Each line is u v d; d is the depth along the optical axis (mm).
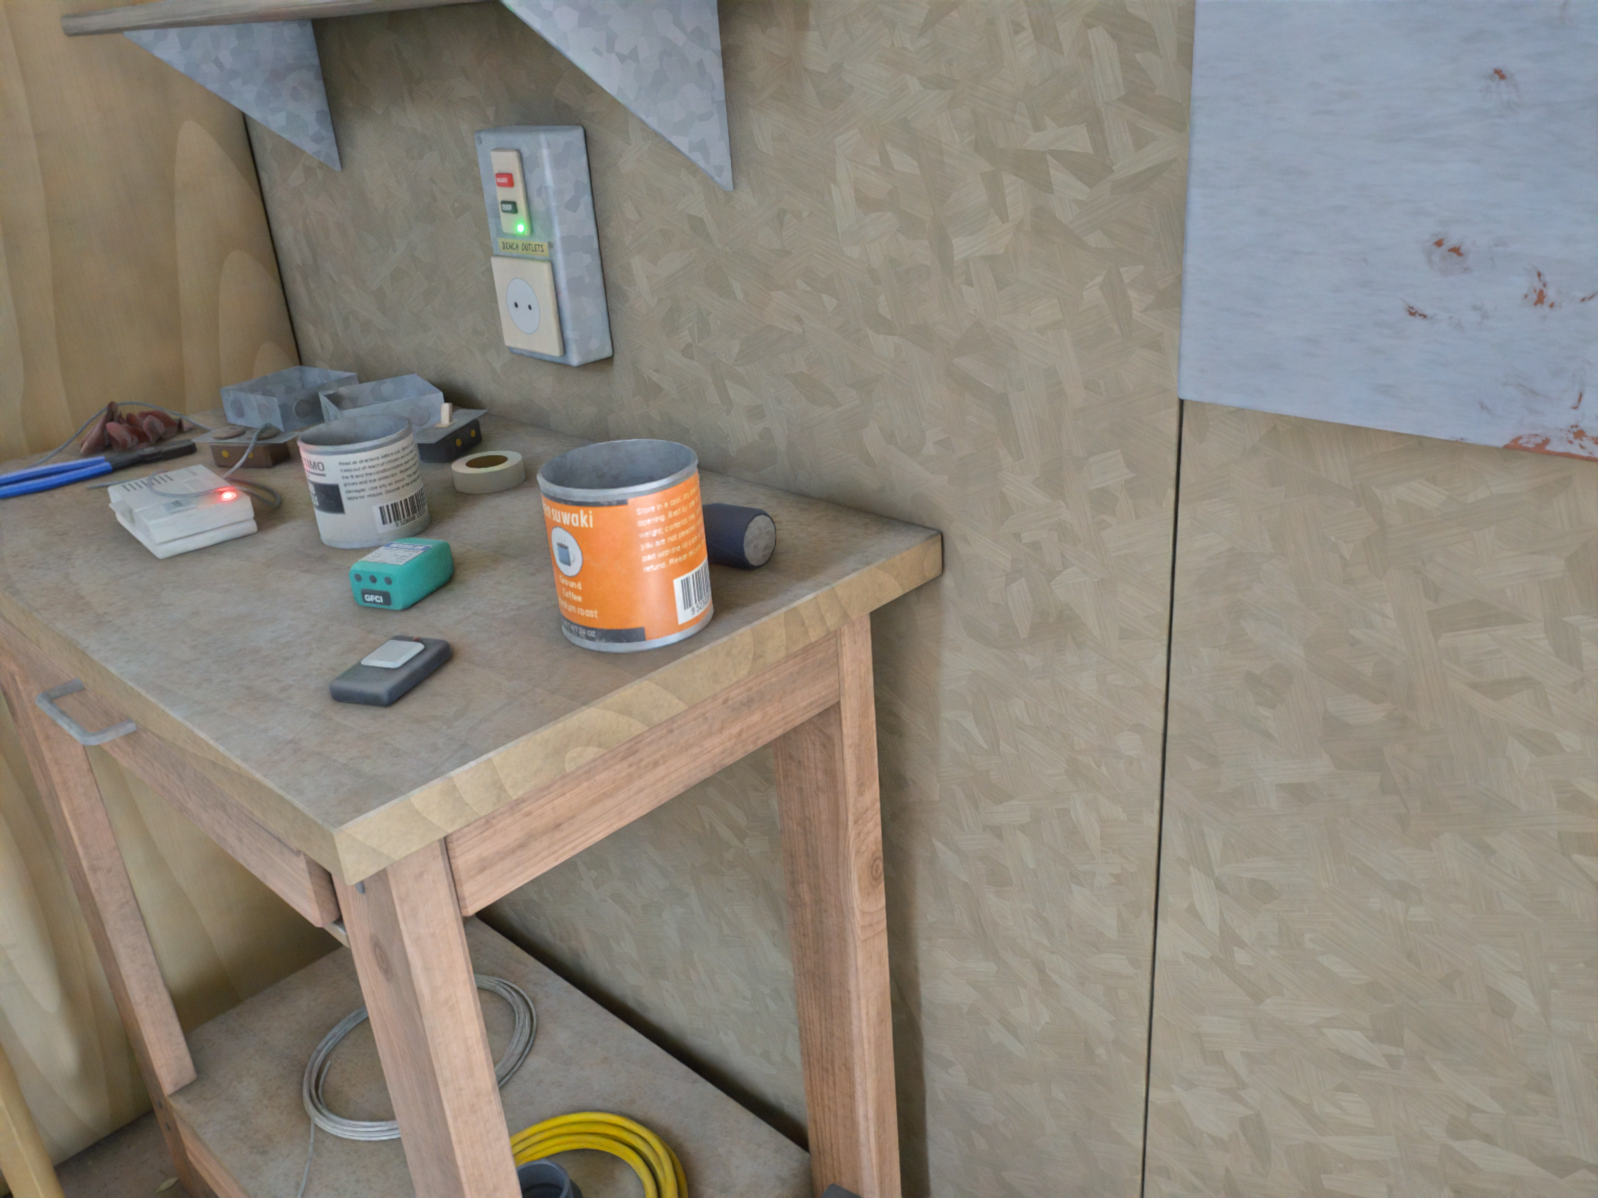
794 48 932
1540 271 558
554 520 818
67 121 1411
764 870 1322
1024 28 802
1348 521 766
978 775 1057
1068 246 833
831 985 1165
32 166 1398
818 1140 1273
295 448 1315
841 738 1035
